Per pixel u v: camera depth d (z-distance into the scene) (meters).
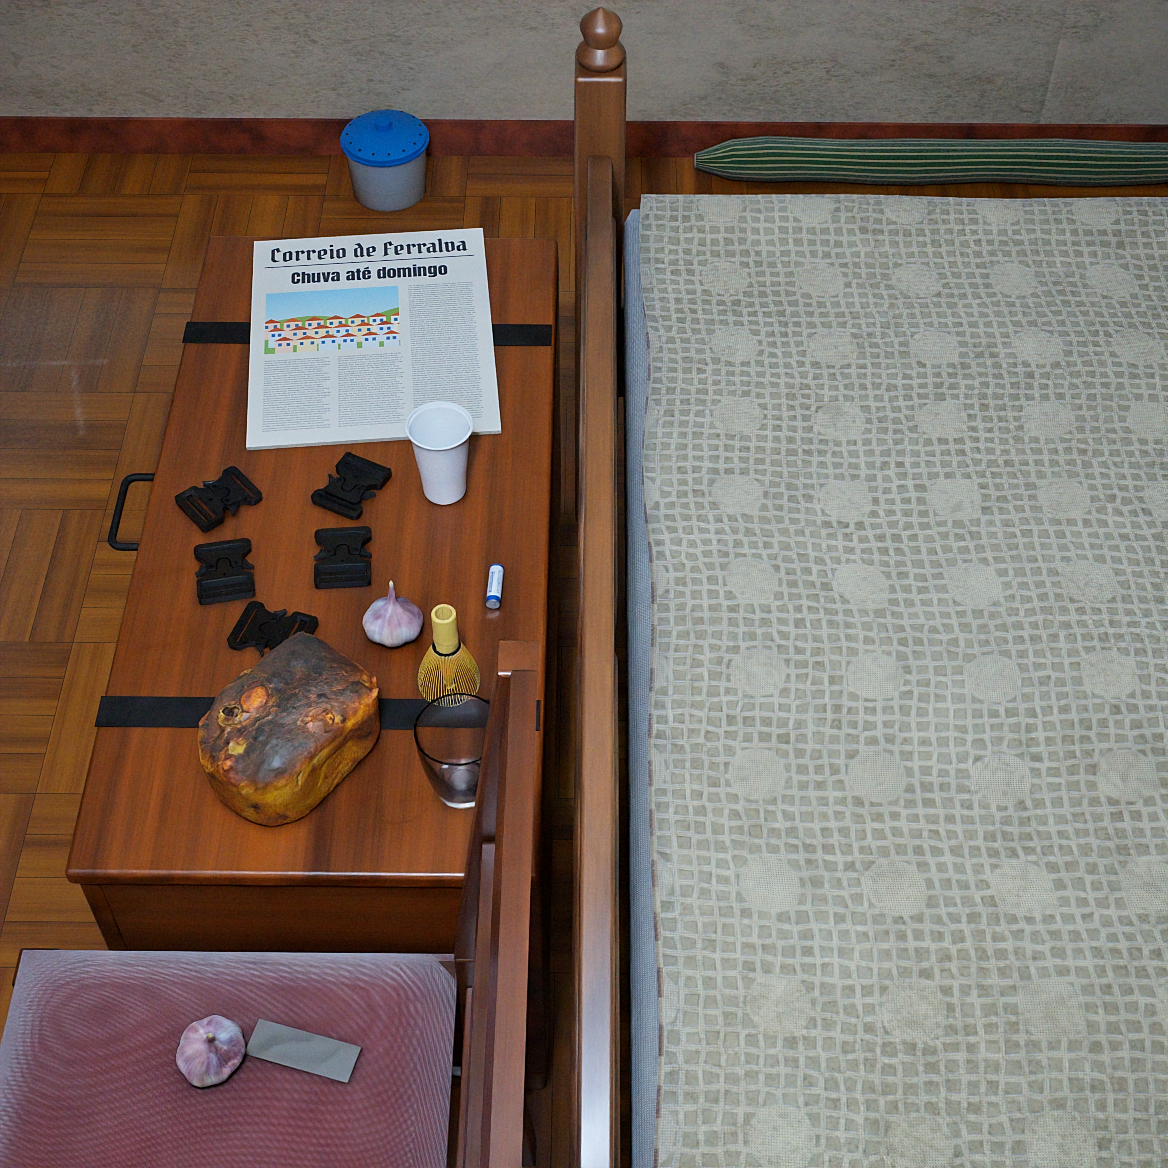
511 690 1.165
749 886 1.460
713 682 1.595
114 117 2.967
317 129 2.974
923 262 1.967
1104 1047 1.369
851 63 2.871
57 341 2.713
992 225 2.001
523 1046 1.004
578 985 1.240
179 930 1.653
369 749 1.638
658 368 1.859
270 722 1.555
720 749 1.547
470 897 1.424
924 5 2.787
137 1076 1.447
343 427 1.916
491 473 1.879
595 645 1.394
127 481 1.881
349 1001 1.492
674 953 1.420
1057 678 1.599
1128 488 1.750
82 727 2.248
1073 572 1.680
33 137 2.993
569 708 2.268
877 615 1.646
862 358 1.871
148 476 1.886
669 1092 1.344
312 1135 1.419
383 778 1.630
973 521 1.722
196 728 1.666
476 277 2.076
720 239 1.986
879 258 1.970
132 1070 1.450
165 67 2.891
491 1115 0.977
